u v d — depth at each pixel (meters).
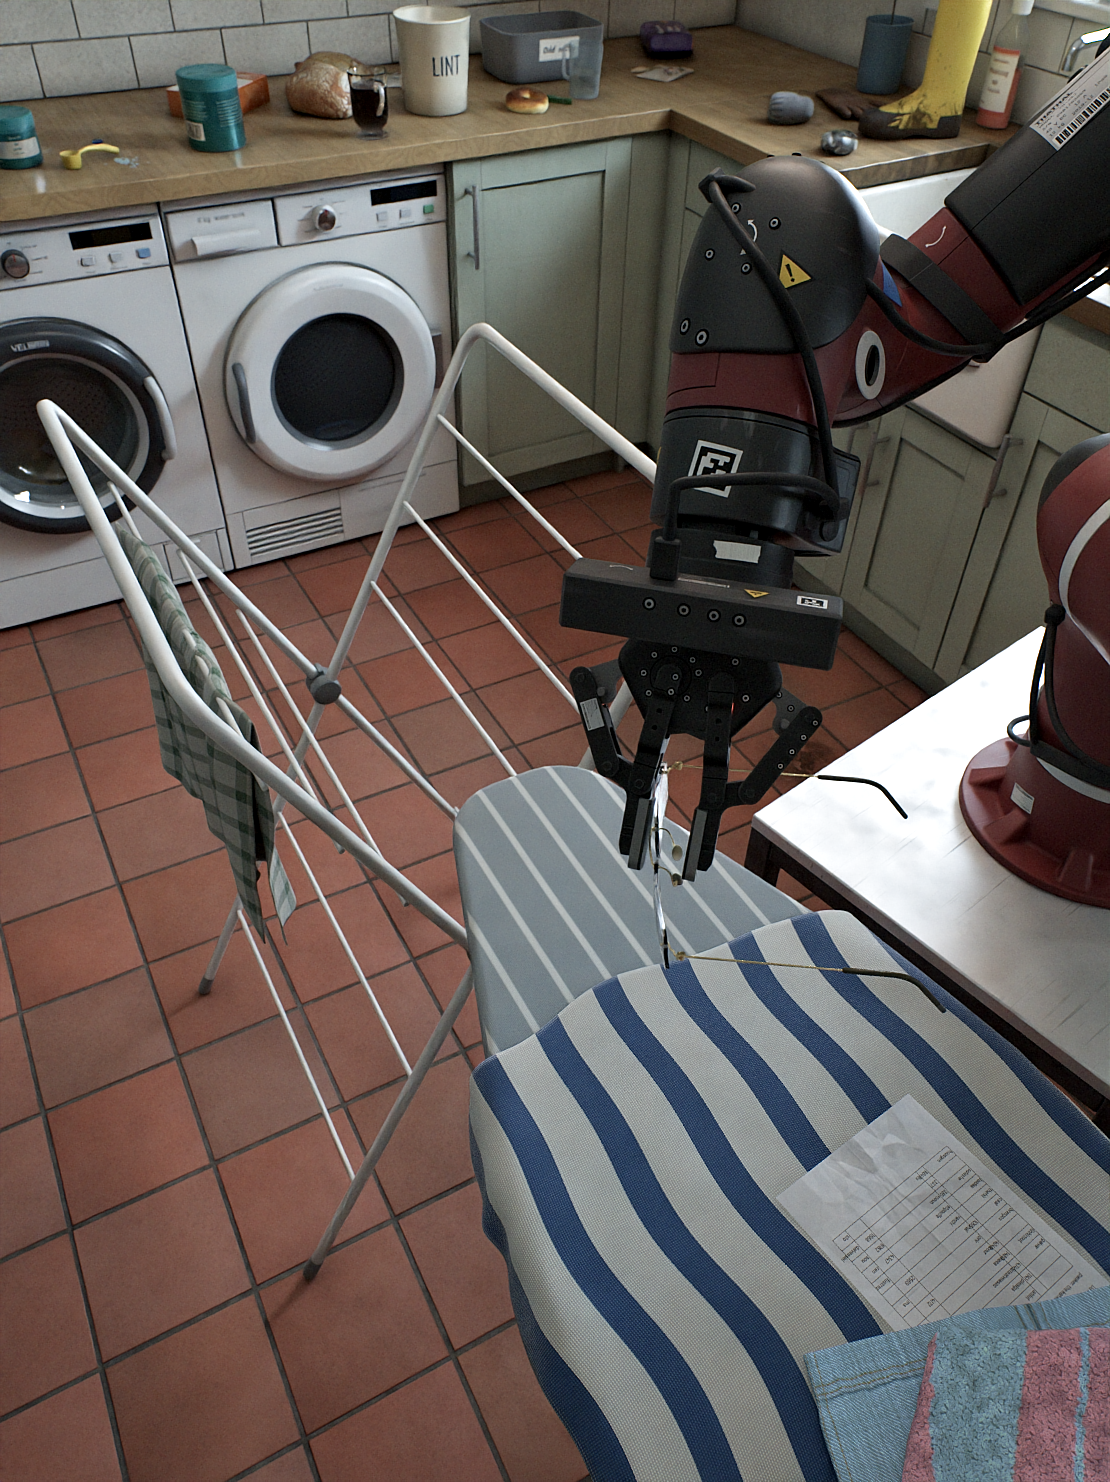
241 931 1.981
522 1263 0.699
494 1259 1.574
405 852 2.120
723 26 3.108
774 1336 0.668
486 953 0.866
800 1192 0.730
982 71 2.490
